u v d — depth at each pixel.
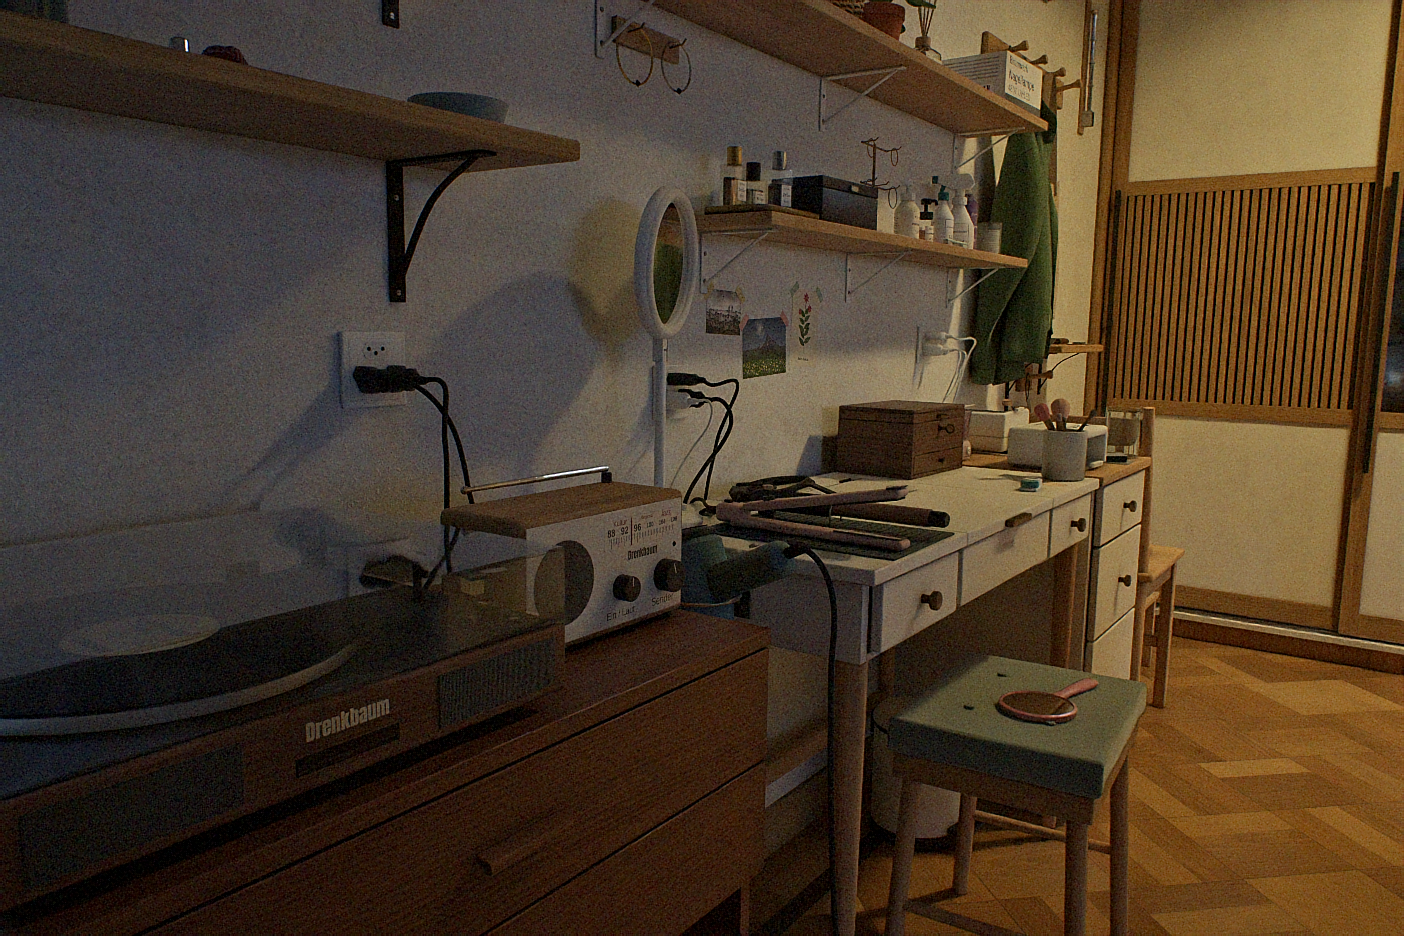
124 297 0.968
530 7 1.349
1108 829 2.173
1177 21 3.411
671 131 1.613
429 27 1.222
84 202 0.932
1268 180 3.301
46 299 0.914
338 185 1.142
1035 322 2.605
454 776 0.743
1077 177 3.353
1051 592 2.157
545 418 1.442
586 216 1.473
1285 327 3.325
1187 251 3.460
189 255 1.014
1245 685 3.080
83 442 0.950
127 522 0.989
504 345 1.366
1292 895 1.927
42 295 0.911
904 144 2.291
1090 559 2.137
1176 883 1.963
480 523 0.949
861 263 2.175
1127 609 2.366
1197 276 3.458
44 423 0.922
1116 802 1.732
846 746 1.299
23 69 0.773
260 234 1.072
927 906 1.567
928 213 2.210
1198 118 3.404
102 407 0.961
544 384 1.434
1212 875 1.994
